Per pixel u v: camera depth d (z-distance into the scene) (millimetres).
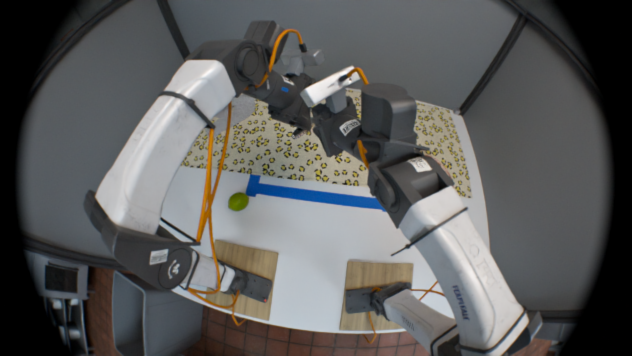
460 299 122
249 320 1026
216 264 269
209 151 193
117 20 229
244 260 508
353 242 541
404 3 400
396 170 197
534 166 337
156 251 131
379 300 355
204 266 256
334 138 300
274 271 498
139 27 334
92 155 310
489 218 542
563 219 201
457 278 126
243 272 477
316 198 596
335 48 622
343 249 533
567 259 154
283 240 544
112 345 671
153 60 471
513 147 436
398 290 355
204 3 427
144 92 482
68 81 156
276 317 451
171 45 531
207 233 546
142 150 119
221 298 458
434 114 751
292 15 507
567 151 197
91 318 725
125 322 507
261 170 634
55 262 449
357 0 430
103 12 152
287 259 522
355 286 480
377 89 204
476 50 453
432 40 495
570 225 171
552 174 260
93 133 302
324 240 545
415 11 415
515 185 424
